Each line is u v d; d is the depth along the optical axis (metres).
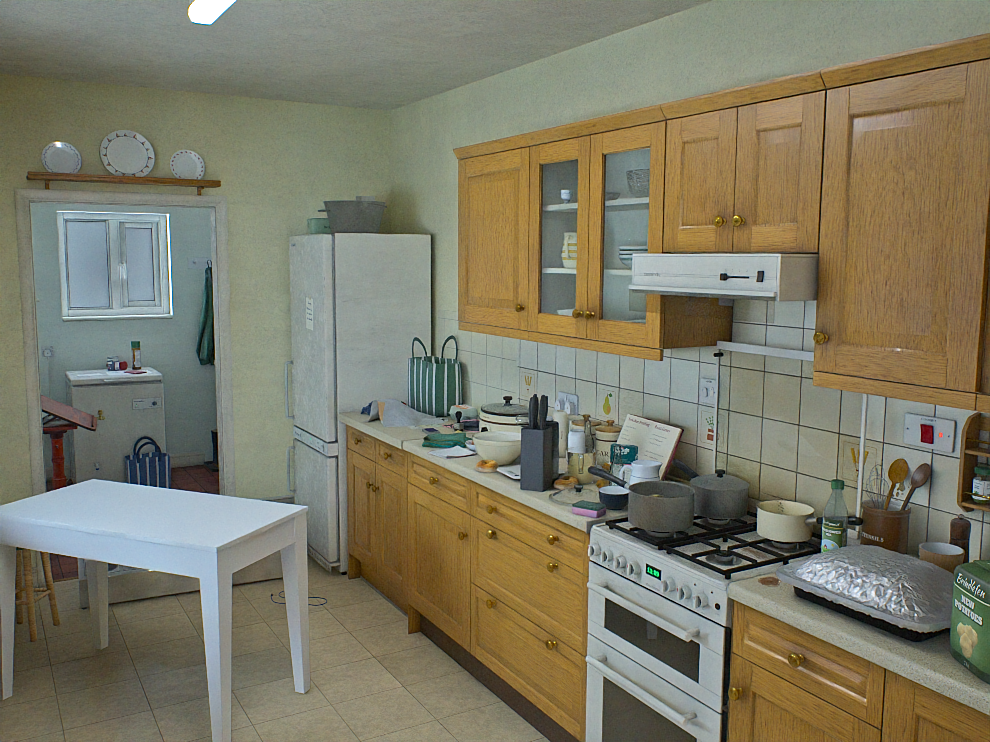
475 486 3.476
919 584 1.977
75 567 4.980
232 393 5.074
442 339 4.925
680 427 3.285
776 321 2.862
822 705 2.068
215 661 3.060
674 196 2.780
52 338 6.783
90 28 3.469
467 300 4.002
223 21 3.352
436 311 4.991
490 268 3.796
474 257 3.911
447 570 3.734
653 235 2.876
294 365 5.133
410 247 4.842
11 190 4.428
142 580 4.492
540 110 3.980
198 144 4.850
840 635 1.989
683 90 3.185
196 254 7.248
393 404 4.388
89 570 3.873
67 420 5.134
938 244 2.033
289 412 5.270
